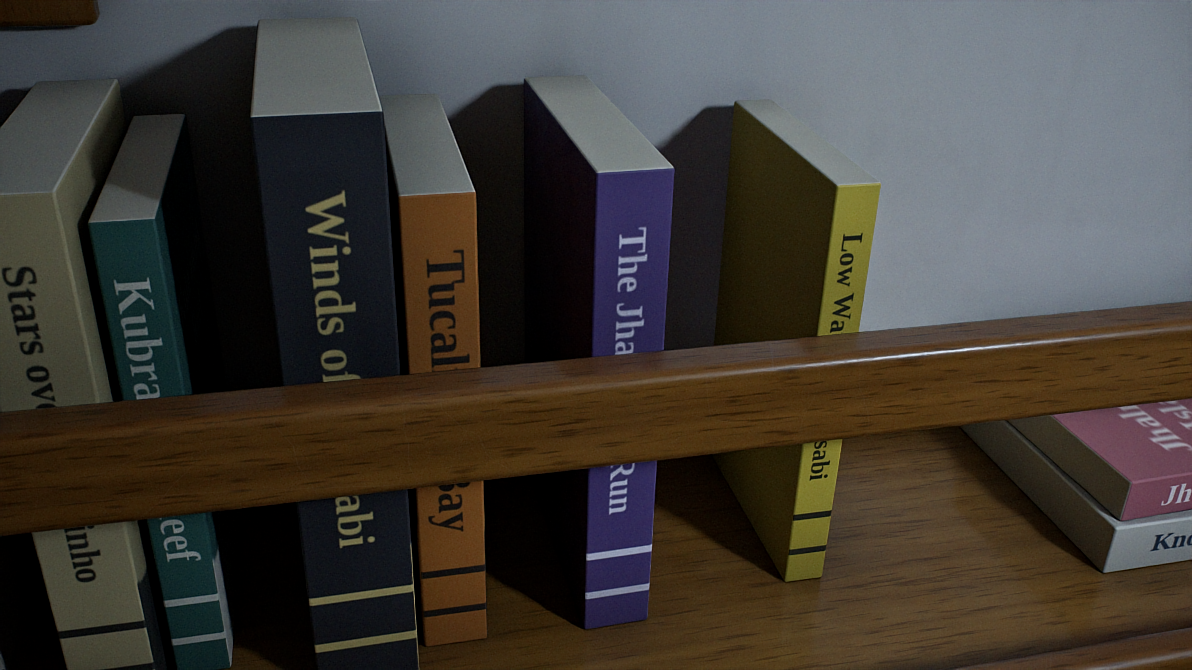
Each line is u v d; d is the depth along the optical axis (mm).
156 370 347
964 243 545
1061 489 488
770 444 351
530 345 482
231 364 484
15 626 414
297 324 332
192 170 421
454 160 365
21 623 422
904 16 483
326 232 321
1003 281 561
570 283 393
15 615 416
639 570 421
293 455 312
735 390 338
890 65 492
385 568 381
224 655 403
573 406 327
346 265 327
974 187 531
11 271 310
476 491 391
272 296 326
